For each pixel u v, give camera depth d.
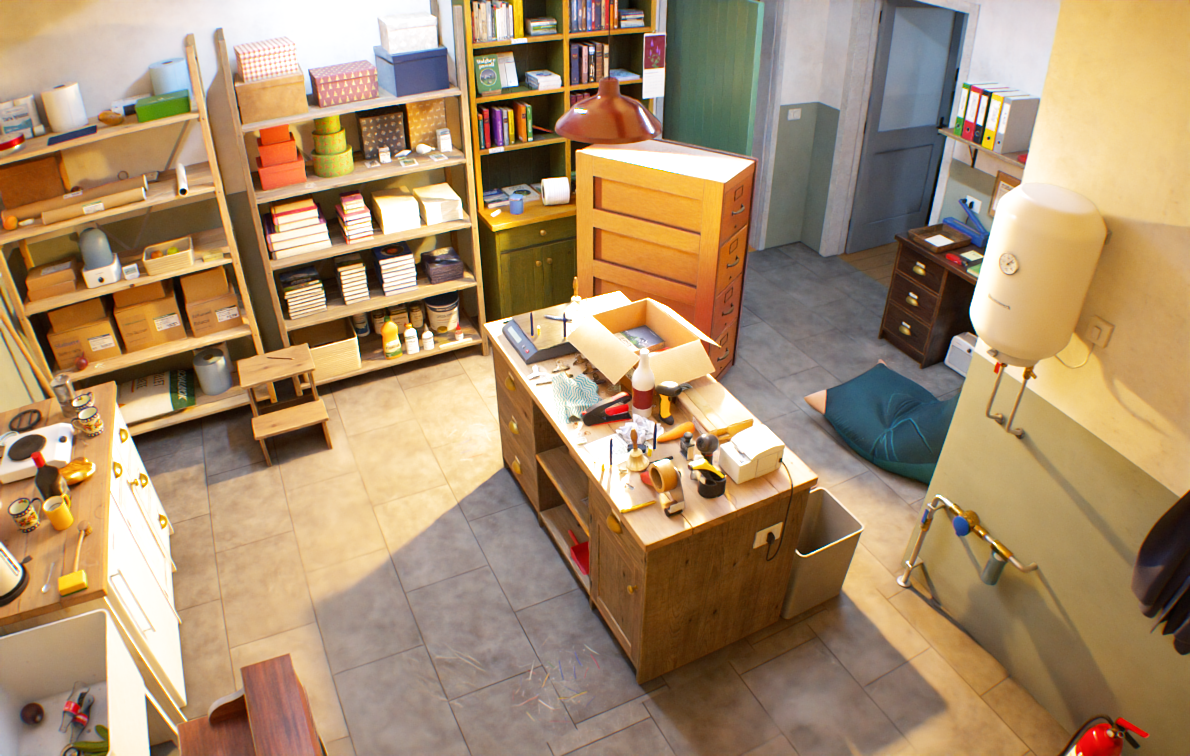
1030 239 1.983
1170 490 2.052
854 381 4.162
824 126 5.560
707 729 2.732
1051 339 2.108
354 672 2.920
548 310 3.433
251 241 4.225
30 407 2.860
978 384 2.716
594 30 4.251
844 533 3.142
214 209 4.025
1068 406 2.361
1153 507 2.120
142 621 2.492
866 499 3.740
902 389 4.118
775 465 2.647
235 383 4.354
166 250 3.749
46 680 2.095
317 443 4.097
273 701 1.840
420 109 4.076
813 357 4.794
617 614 2.927
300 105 3.571
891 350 4.866
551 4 4.191
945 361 4.703
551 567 3.402
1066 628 2.543
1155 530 1.989
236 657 2.944
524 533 3.572
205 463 3.943
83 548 2.235
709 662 2.982
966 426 2.822
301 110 3.587
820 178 5.774
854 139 5.460
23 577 2.088
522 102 4.411
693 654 2.966
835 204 5.724
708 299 4.056
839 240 5.953
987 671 2.874
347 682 2.880
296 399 4.237
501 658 3.000
